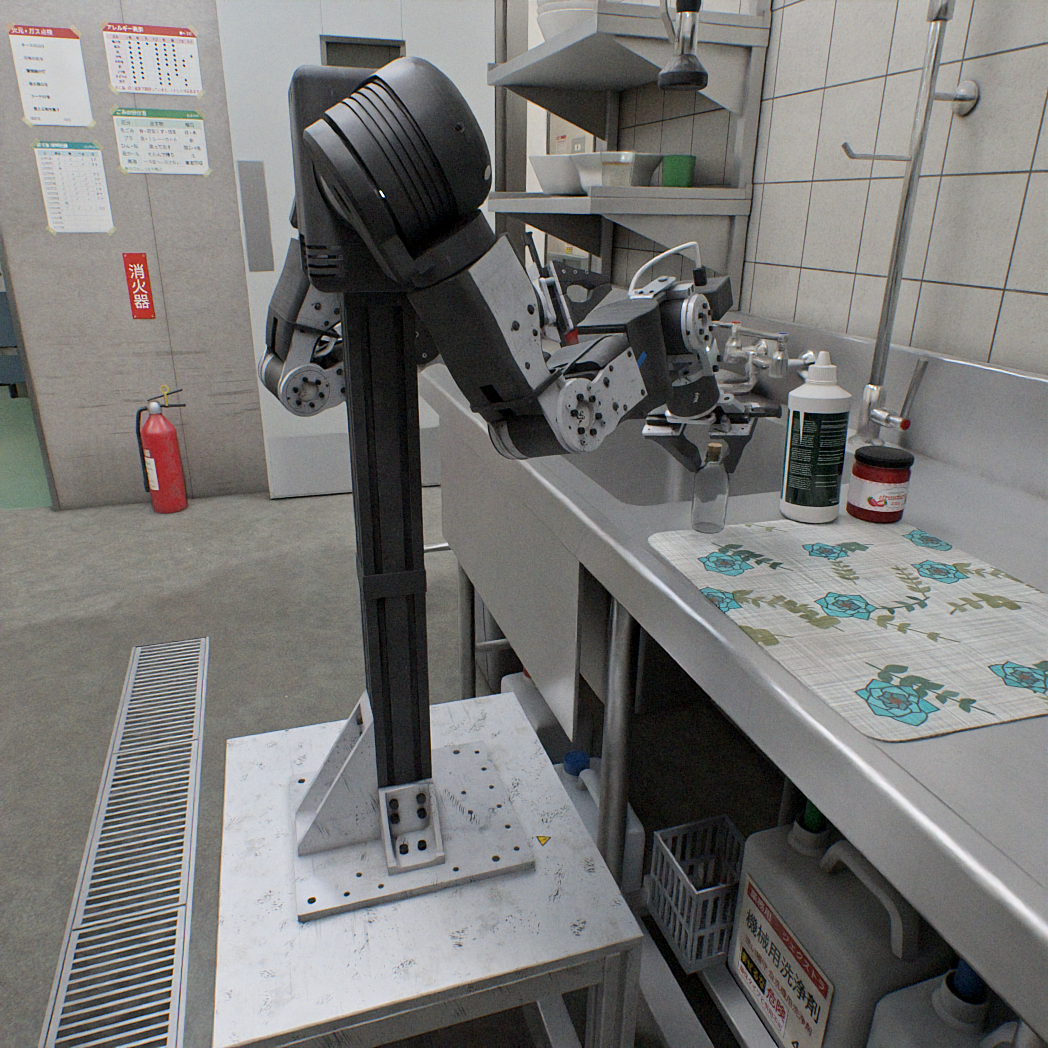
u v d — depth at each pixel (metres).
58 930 1.348
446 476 1.588
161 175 2.914
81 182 2.843
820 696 0.609
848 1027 0.799
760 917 0.919
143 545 2.877
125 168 2.870
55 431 3.097
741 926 0.962
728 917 1.001
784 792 1.451
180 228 2.992
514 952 0.769
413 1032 0.744
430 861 0.853
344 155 0.494
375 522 0.769
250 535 2.975
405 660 0.822
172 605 2.448
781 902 0.878
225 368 3.213
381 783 0.866
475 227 0.546
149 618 2.369
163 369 3.142
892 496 0.933
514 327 0.574
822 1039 0.832
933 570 0.826
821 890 0.862
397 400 0.725
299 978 0.741
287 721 1.903
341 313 0.731
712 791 1.689
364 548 0.765
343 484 3.393
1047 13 1.005
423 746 0.866
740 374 1.671
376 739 0.845
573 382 0.610
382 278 0.639
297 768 1.018
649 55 1.471
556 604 1.035
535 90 2.050
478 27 2.932
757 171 1.594
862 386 1.338
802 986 0.853
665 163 1.614
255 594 2.523
